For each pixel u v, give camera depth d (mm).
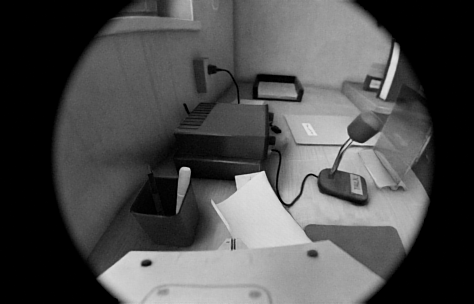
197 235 287
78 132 220
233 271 78
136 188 364
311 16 857
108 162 284
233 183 387
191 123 366
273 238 239
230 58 995
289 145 517
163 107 430
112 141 288
